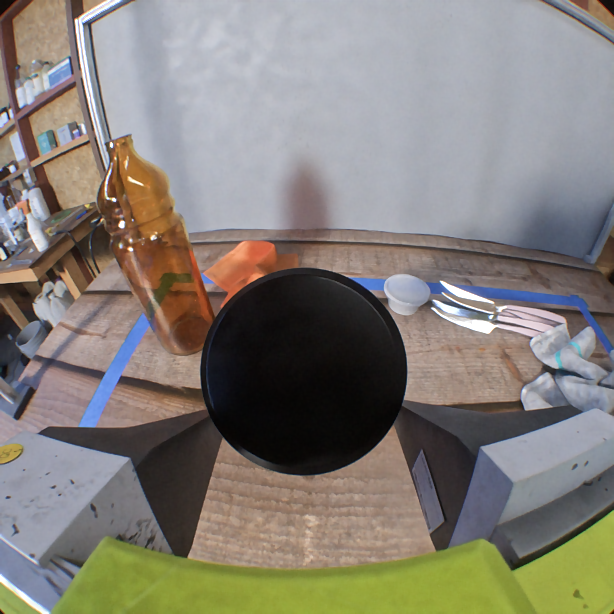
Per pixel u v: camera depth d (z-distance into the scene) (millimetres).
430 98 361
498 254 498
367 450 72
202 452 74
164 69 346
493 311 342
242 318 84
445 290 414
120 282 472
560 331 307
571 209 431
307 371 78
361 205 531
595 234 445
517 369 294
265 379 79
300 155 468
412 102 371
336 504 208
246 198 539
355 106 394
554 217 457
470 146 405
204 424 79
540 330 322
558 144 344
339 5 264
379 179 485
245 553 175
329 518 199
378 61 329
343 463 72
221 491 217
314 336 80
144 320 389
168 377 313
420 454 67
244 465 237
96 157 963
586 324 338
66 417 260
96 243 1430
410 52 307
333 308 82
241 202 548
